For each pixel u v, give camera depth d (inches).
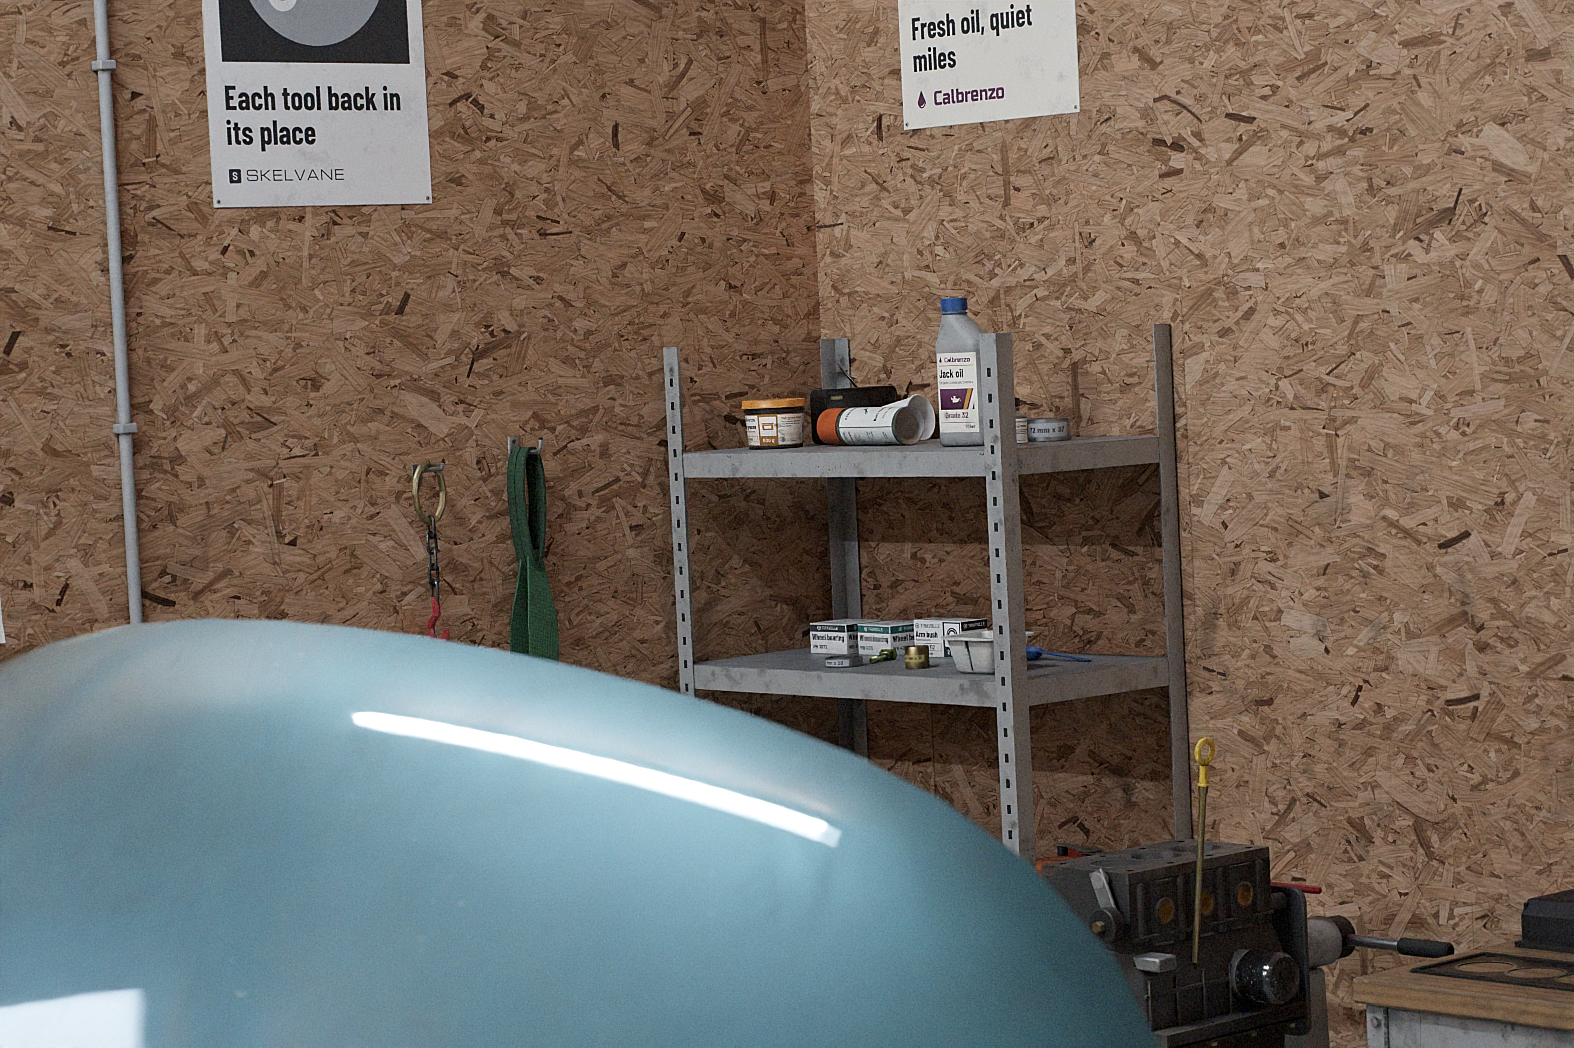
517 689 106.09
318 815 105.60
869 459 238.57
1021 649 230.97
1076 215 245.22
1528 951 208.88
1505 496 221.12
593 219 250.75
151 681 116.59
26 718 119.01
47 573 223.42
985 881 90.99
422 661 109.87
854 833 94.02
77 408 224.69
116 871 108.85
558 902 97.14
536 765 102.33
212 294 230.94
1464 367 222.67
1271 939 216.31
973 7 250.76
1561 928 208.94
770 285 261.22
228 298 231.71
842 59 260.71
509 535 246.27
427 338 241.76
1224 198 235.66
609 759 101.00
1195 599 239.89
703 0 256.99
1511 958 206.62
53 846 111.77
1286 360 232.84
